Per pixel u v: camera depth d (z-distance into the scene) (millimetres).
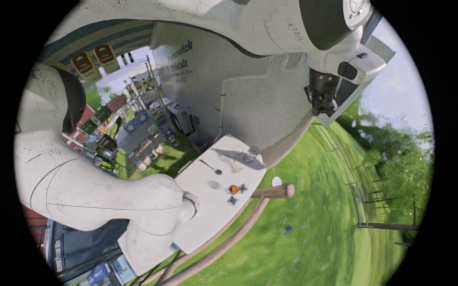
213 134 1195
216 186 455
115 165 932
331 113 242
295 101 259
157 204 80
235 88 465
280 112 379
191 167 504
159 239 50
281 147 319
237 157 575
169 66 573
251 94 430
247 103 507
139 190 70
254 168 538
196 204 300
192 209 238
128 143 727
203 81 567
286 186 346
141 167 931
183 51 308
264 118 501
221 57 290
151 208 68
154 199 81
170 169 1283
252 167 541
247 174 511
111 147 339
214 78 482
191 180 457
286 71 162
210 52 275
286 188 339
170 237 74
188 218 181
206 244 458
